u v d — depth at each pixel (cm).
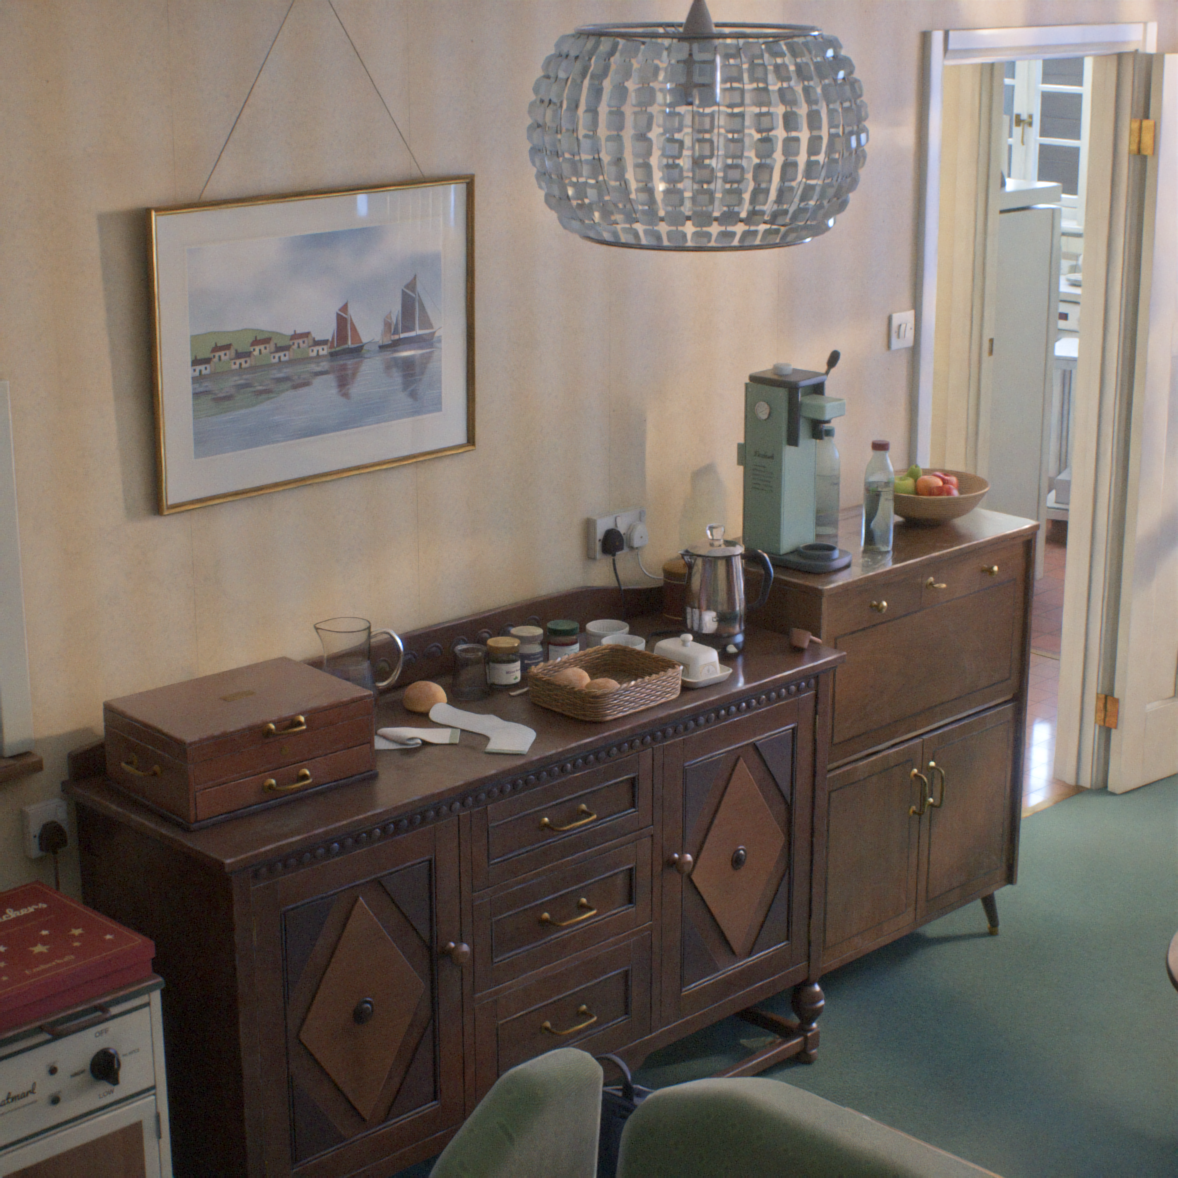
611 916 437.9
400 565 448.1
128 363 394.6
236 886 370.2
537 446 467.8
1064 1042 501.4
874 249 531.7
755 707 455.5
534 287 458.3
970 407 756.7
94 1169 364.0
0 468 379.1
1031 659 761.6
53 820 398.6
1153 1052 496.6
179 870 381.0
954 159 740.4
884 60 520.7
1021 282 793.2
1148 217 598.6
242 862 367.4
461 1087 417.8
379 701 439.4
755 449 487.7
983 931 557.0
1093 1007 517.5
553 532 476.1
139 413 398.3
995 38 544.9
